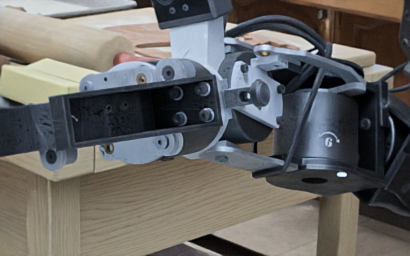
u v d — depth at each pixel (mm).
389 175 714
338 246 1454
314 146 684
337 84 744
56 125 486
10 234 1161
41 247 1102
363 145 723
